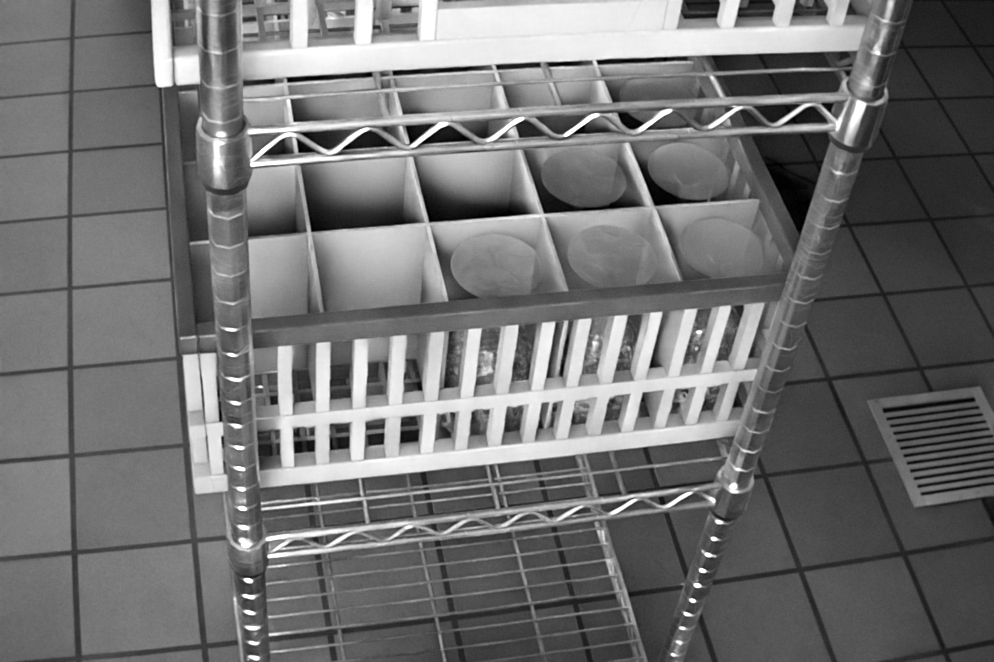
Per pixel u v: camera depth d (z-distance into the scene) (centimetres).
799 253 105.3
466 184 126.6
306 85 127.2
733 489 124.6
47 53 256.9
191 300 107.0
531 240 119.6
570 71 131.8
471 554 192.4
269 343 106.7
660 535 196.8
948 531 200.7
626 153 125.1
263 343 106.6
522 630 185.1
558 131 136.9
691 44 94.3
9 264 220.9
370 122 88.2
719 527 129.0
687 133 93.9
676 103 91.8
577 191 129.8
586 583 190.7
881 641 187.6
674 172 130.4
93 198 232.2
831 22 95.4
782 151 254.1
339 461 119.0
